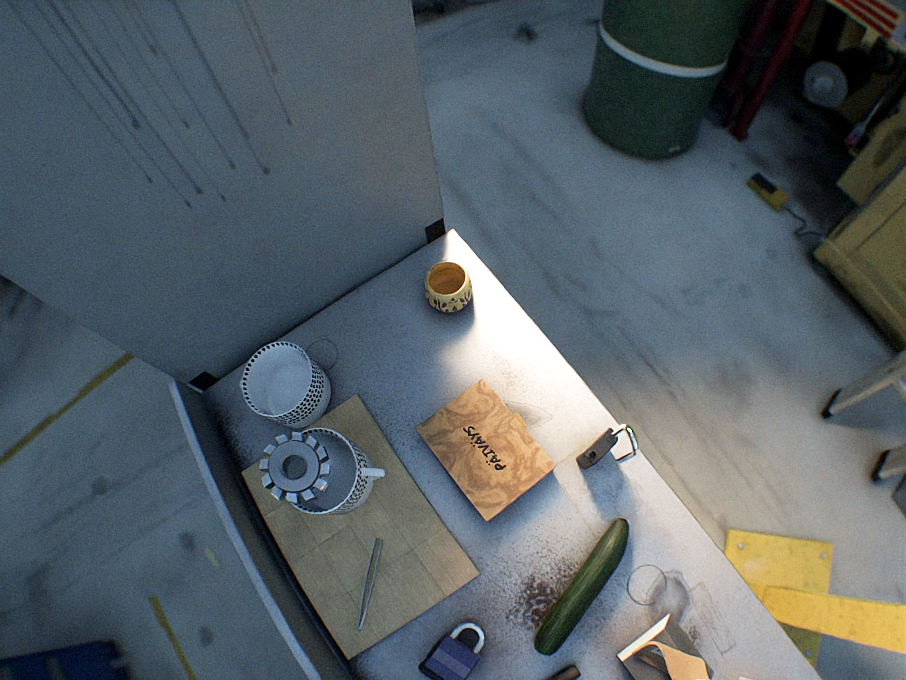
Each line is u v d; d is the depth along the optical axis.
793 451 1.374
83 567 1.226
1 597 1.133
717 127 2.039
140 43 0.263
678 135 1.813
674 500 0.552
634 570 0.517
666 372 1.516
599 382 1.510
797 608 0.986
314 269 0.624
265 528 0.546
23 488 1.340
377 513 0.552
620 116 1.802
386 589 0.511
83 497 1.341
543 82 2.181
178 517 1.329
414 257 0.717
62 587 1.185
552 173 1.901
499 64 2.258
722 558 0.515
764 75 1.660
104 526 1.299
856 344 1.530
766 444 1.391
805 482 1.325
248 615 1.200
